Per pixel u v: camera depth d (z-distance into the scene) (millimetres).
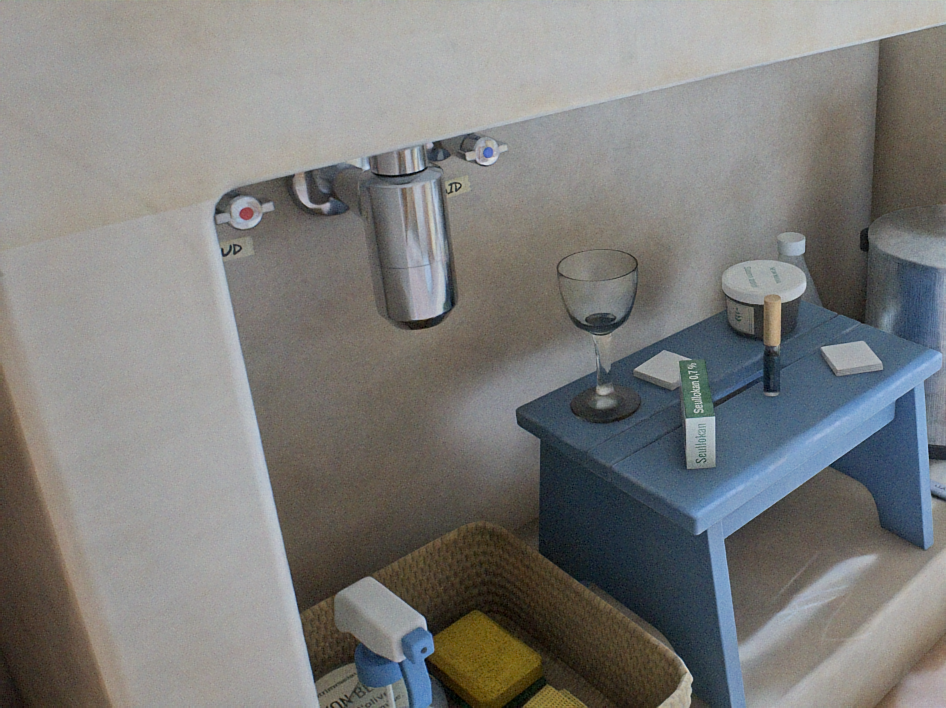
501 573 939
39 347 348
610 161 1062
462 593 938
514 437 1058
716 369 987
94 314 359
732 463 840
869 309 1242
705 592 829
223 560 421
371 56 415
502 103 470
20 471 379
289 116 395
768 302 904
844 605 993
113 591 389
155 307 374
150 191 363
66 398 359
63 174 340
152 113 357
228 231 775
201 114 369
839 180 1398
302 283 833
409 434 954
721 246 1238
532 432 905
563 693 832
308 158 406
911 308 1171
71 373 358
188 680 422
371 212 726
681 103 1121
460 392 988
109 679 399
